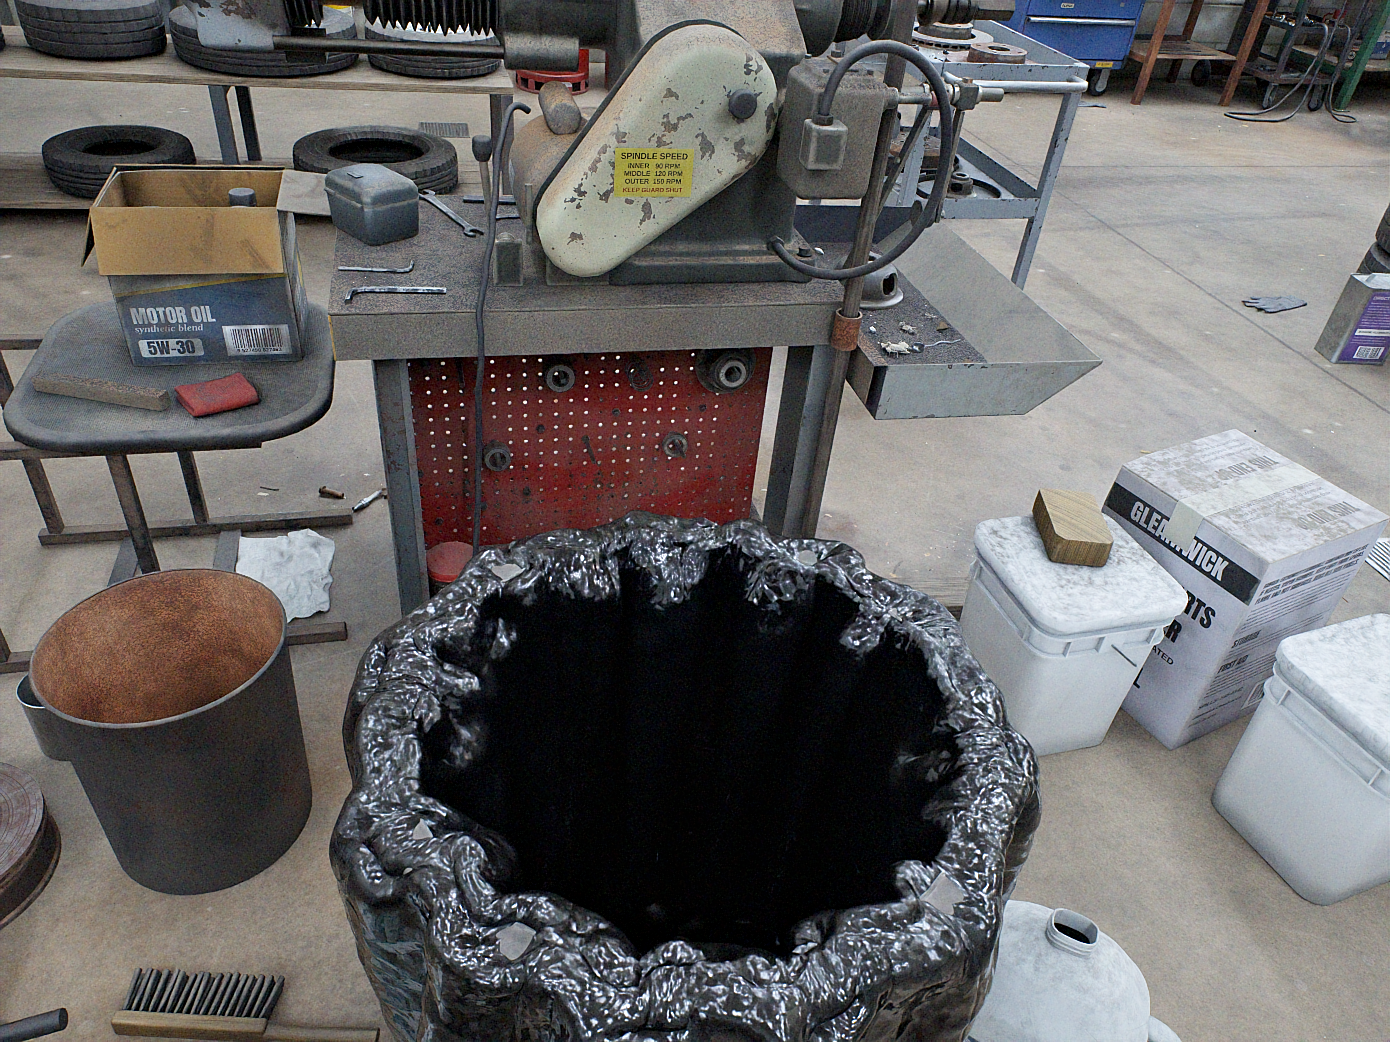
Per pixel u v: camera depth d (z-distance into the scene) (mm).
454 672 903
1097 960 1099
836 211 2009
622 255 1334
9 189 3089
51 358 1610
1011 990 1105
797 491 1664
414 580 1648
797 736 1147
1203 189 4408
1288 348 3131
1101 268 3557
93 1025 1237
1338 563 1622
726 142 1276
